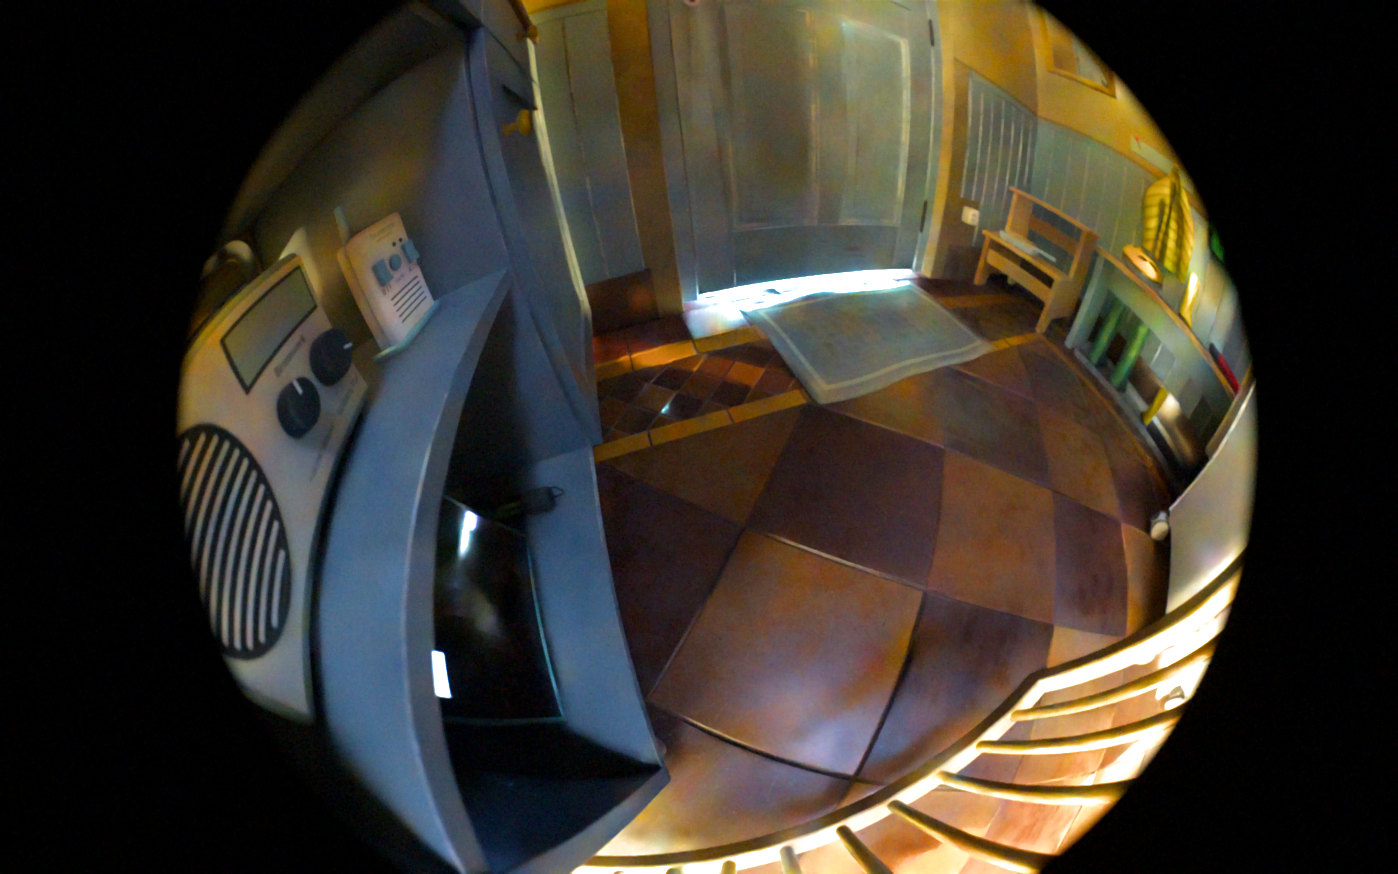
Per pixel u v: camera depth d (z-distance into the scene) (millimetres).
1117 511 416
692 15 354
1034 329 904
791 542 514
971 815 159
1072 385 701
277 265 51
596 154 569
